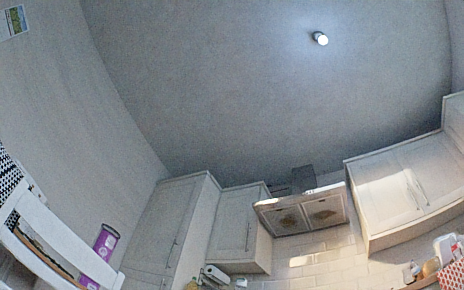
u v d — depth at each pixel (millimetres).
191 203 1606
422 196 1153
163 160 2200
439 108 1662
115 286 383
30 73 760
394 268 1091
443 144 1385
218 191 1973
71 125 1168
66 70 1139
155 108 1852
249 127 1915
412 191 1228
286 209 1499
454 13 1028
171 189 1873
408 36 1349
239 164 2154
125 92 1766
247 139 1985
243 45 1527
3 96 518
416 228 1117
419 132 1833
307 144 1981
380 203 1293
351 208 1711
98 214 1221
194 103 1810
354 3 1280
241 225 1600
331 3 1303
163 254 1232
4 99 529
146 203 1801
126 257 1262
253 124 1896
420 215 1055
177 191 1815
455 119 1248
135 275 1093
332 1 1294
